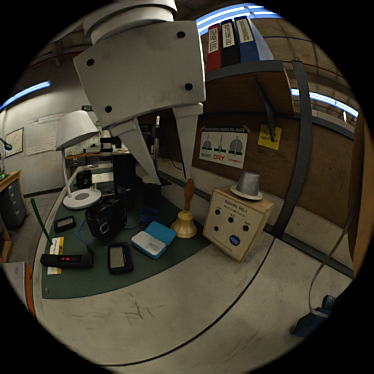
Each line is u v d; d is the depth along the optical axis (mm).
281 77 117
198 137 677
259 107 321
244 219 224
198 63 57
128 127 101
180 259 246
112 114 77
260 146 411
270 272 195
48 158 1665
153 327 96
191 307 141
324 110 1476
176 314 126
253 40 95
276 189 383
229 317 114
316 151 226
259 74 145
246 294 155
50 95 1043
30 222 852
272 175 390
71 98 1524
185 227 320
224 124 525
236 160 512
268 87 179
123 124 97
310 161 254
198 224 382
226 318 113
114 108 74
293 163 313
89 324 59
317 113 225
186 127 117
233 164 528
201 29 597
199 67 60
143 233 293
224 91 283
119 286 156
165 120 893
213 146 602
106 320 83
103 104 68
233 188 265
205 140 637
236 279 195
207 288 180
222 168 583
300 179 285
